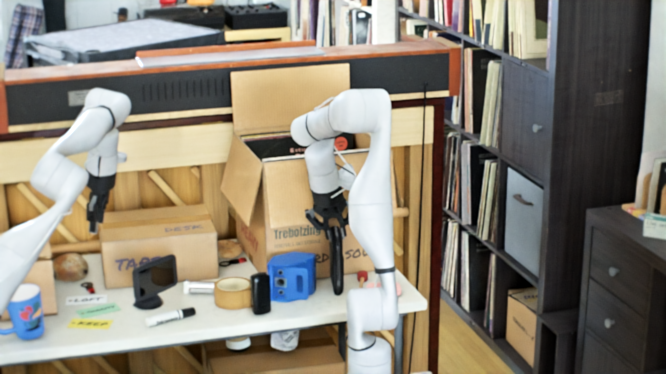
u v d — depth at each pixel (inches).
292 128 102.15
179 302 108.01
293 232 111.43
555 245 142.87
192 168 124.31
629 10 136.24
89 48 168.22
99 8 244.21
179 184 125.02
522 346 156.51
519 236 152.18
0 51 239.47
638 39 137.90
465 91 162.88
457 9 163.27
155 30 182.93
